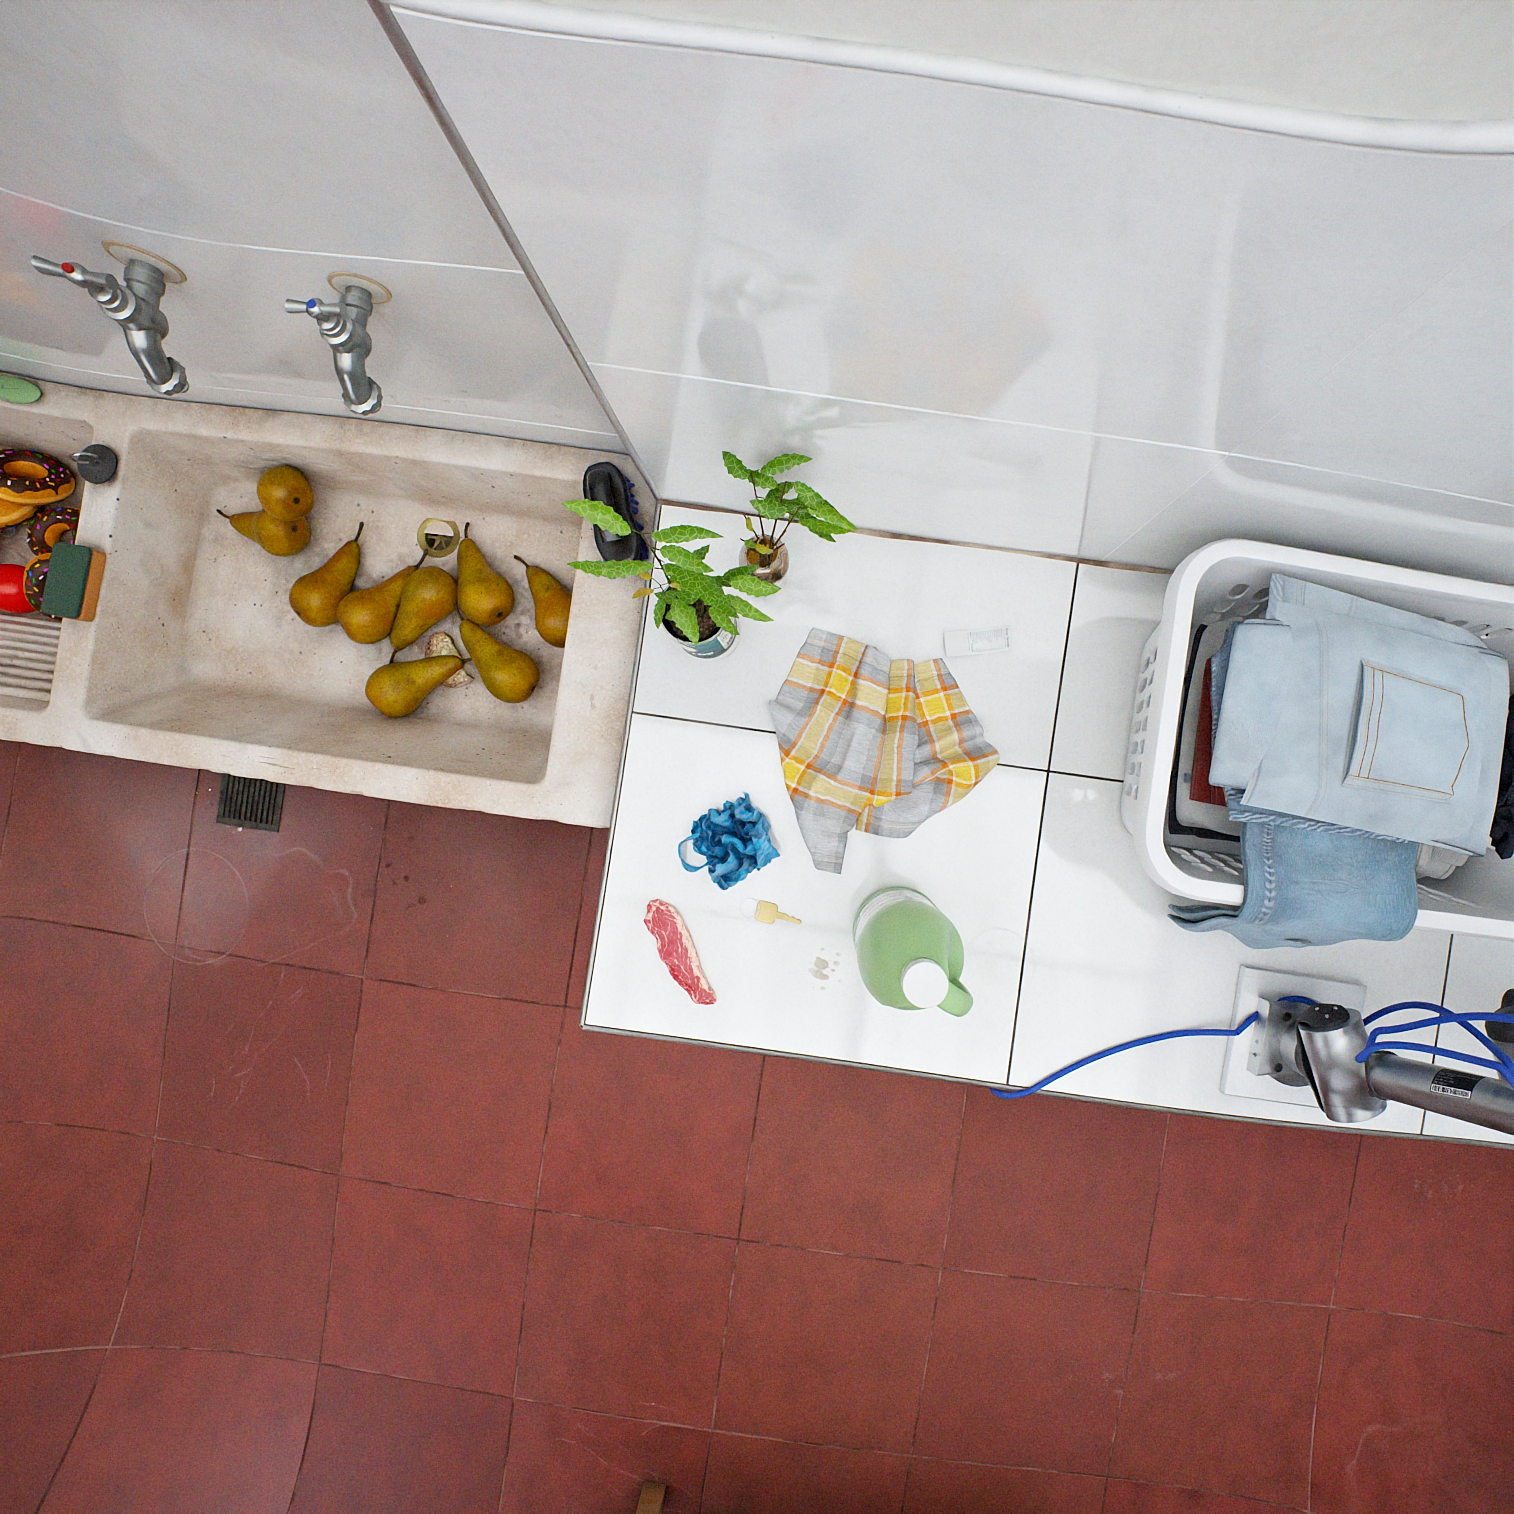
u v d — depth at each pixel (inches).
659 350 28.44
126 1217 79.60
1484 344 21.17
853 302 24.07
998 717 43.95
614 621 46.45
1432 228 17.62
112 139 26.04
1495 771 34.53
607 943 43.64
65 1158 79.73
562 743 46.28
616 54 16.23
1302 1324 79.50
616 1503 79.00
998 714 43.95
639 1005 43.57
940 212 19.81
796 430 33.21
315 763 46.24
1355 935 35.69
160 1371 79.26
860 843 43.78
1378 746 33.39
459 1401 79.22
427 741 49.65
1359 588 36.95
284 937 80.28
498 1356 79.34
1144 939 43.68
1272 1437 79.23
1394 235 17.97
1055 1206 79.78
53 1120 79.81
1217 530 37.53
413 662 51.64
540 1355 79.35
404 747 48.52
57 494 52.18
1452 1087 32.48
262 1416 79.15
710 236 21.94
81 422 47.12
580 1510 78.98
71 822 80.51
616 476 44.85
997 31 14.88
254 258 30.92
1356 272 19.37
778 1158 79.86
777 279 23.47
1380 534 35.01
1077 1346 79.44
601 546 44.76
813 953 43.64
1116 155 17.13
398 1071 80.00
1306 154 16.22
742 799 43.04
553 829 80.56
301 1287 79.45
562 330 27.83
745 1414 79.25
